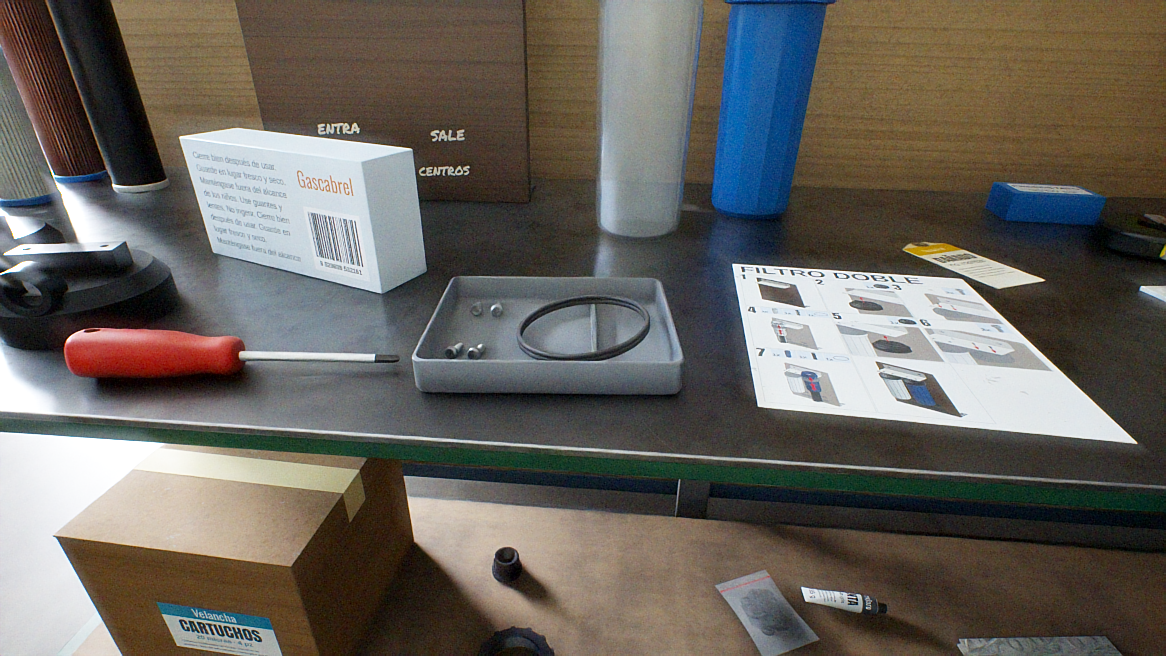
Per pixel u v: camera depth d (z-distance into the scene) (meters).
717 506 1.483
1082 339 0.452
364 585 0.905
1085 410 0.367
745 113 0.665
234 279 0.539
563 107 0.859
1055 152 0.828
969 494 0.357
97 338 0.373
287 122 0.751
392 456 0.385
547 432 0.343
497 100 0.716
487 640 0.874
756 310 0.491
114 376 0.378
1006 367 0.413
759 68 0.639
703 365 0.412
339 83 0.723
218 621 0.782
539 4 0.800
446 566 1.043
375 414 0.357
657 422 0.353
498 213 0.733
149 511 0.782
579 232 0.670
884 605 0.957
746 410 0.365
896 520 1.447
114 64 0.740
